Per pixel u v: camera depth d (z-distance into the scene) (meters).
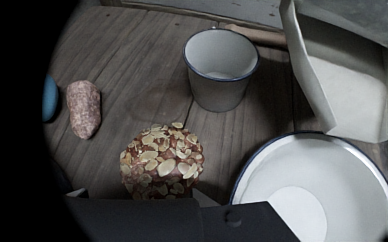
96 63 0.255
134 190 0.170
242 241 0.051
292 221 0.184
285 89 0.287
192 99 0.257
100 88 0.234
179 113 0.234
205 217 0.062
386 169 1.143
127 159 0.180
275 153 0.169
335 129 0.127
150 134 0.199
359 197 0.175
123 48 0.279
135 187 0.171
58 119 0.199
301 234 0.178
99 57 0.262
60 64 0.243
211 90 0.195
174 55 0.287
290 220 0.184
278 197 0.195
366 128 0.131
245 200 0.169
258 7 0.389
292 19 0.115
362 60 0.162
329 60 0.154
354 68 0.156
